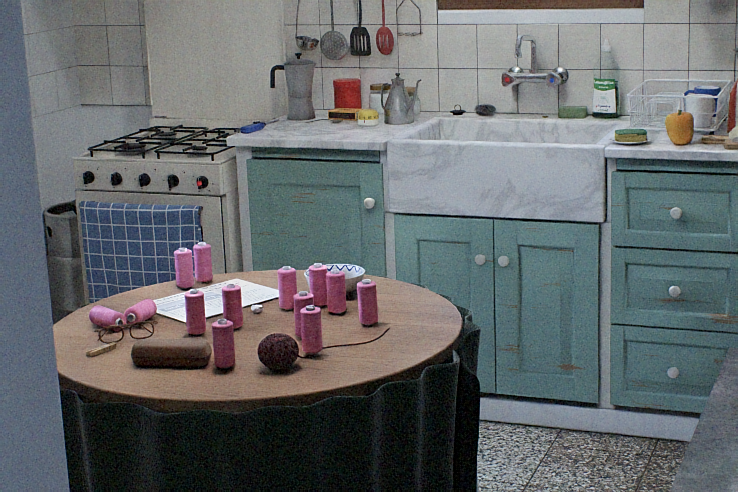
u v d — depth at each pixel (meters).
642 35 4.477
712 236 3.976
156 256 4.519
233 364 2.707
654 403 4.164
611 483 3.909
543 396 4.290
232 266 4.567
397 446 2.680
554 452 4.141
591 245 4.113
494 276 4.260
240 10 4.896
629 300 4.120
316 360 2.741
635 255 4.071
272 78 4.732
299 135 4.424
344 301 3.034
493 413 4.389
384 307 3.080
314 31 4.890
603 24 4.514
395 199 4.307
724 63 4.405
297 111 4.723
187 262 3.264
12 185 0.883
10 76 0.875
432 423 2.759
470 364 2.938
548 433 4.289
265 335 2.913
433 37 4.736
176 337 2.922
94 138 5.346
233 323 2.947
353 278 3.144
